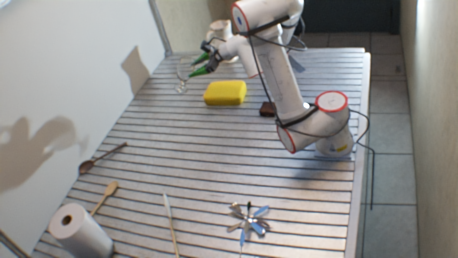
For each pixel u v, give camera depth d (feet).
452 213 3.631
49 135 4.269
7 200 3.524
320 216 3.923
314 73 6.036
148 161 4.898
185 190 4.429
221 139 5.071
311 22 11.763
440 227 4.219
